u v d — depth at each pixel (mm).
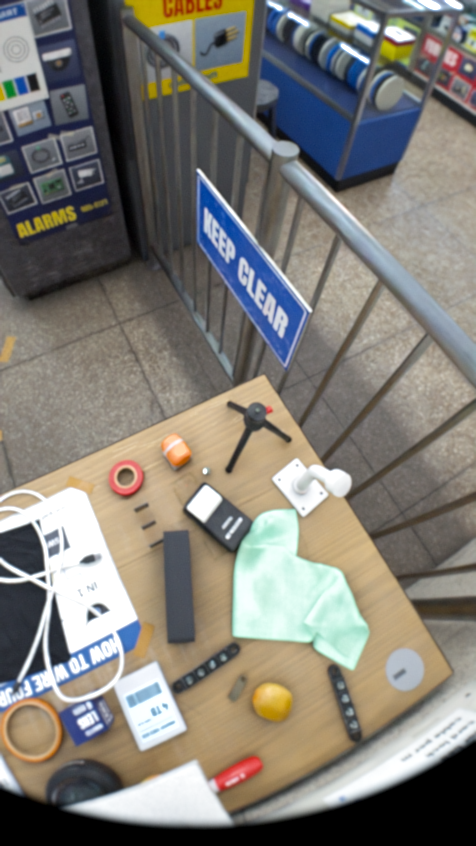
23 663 568
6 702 538
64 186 1542
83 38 1172
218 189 1914
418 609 861
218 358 1595
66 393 1682
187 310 1734
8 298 1941
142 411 1641
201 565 649
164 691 548
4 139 1301
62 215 1637
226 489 712
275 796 492
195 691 555
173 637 537
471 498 612
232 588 631
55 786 476
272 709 509
